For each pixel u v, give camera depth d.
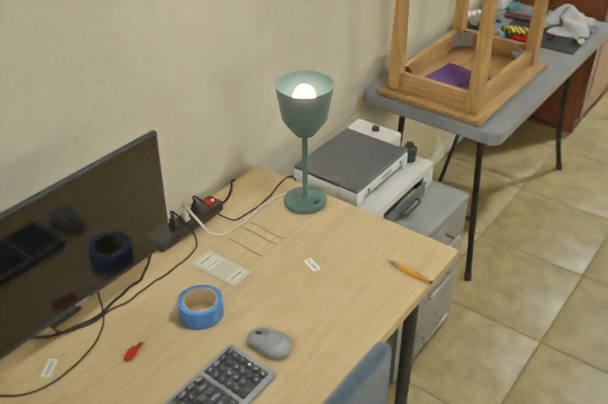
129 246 1.598
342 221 1.949
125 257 1.601
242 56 2.013
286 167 2.421
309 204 1.983
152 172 1.563
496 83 2.466
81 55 1.556
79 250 1.471
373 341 1.586
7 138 1.478
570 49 2.875
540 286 2.808
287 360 1.542
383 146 2.253
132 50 1.671
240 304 1.684
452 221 2.260
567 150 3.645
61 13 1.477
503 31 3.005
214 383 1.469
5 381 1.498
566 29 3.024
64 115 1.577
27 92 1.478
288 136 2.361
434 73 2.657
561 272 2.876
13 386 1.487
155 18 1.694
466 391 2.386
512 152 3.631
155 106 1.800
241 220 1.954
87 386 1.486
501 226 3.126
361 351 1.562
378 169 2.143
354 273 1.773
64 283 1.473
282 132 2.322
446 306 2.559
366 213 1.978
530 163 3.545
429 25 2.938
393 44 2.455
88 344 1.582
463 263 2.924
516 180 3.422
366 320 1.639
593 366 2.475
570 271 2.883
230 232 1.911
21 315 1.408
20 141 1.507
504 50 2.762
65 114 1.578
